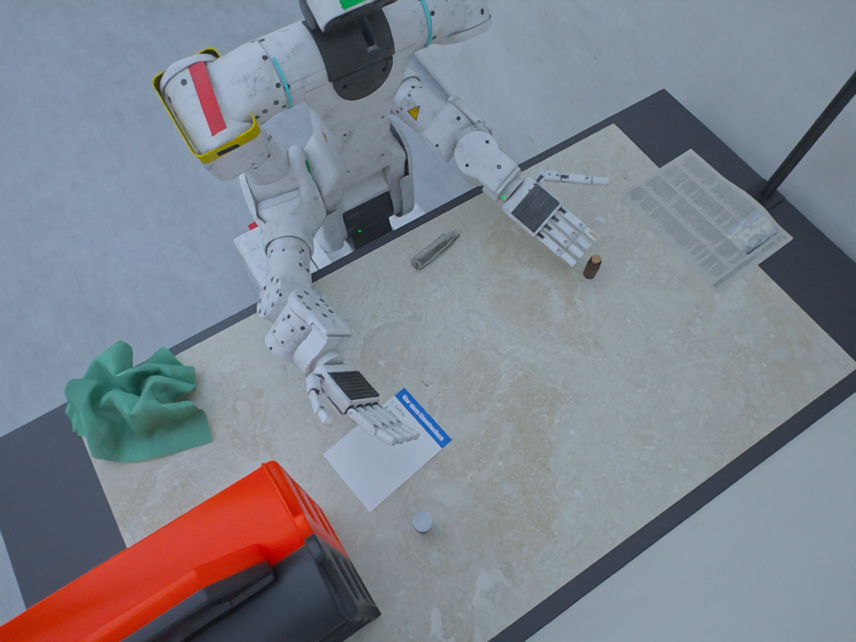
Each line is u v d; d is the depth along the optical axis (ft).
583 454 3.371
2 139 7.783
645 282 3.840
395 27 2.957
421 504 3.255
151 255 7.041
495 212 4.069
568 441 3.403
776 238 3.985
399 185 4.234
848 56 3.488
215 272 6.945
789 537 1.605
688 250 3.940
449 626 3.004
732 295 3.801
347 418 3.458
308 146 3.804
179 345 3.654
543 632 2.850
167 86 2.879
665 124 4.407
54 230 7.188
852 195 3.872
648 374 3.575
